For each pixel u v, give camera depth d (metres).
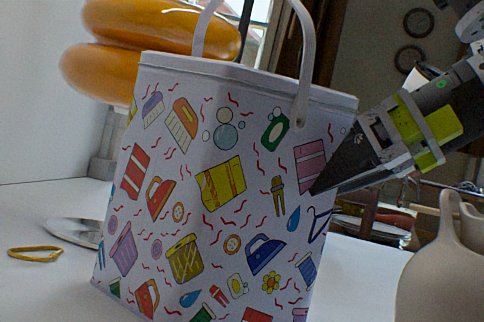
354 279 1.015
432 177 4.149
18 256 0.714
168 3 0.815
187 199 0.597
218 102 0.587
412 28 4.142
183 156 0.609
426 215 4.157
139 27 0.807
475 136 0.630
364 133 0.591
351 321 0.775
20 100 1.121
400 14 4.164
